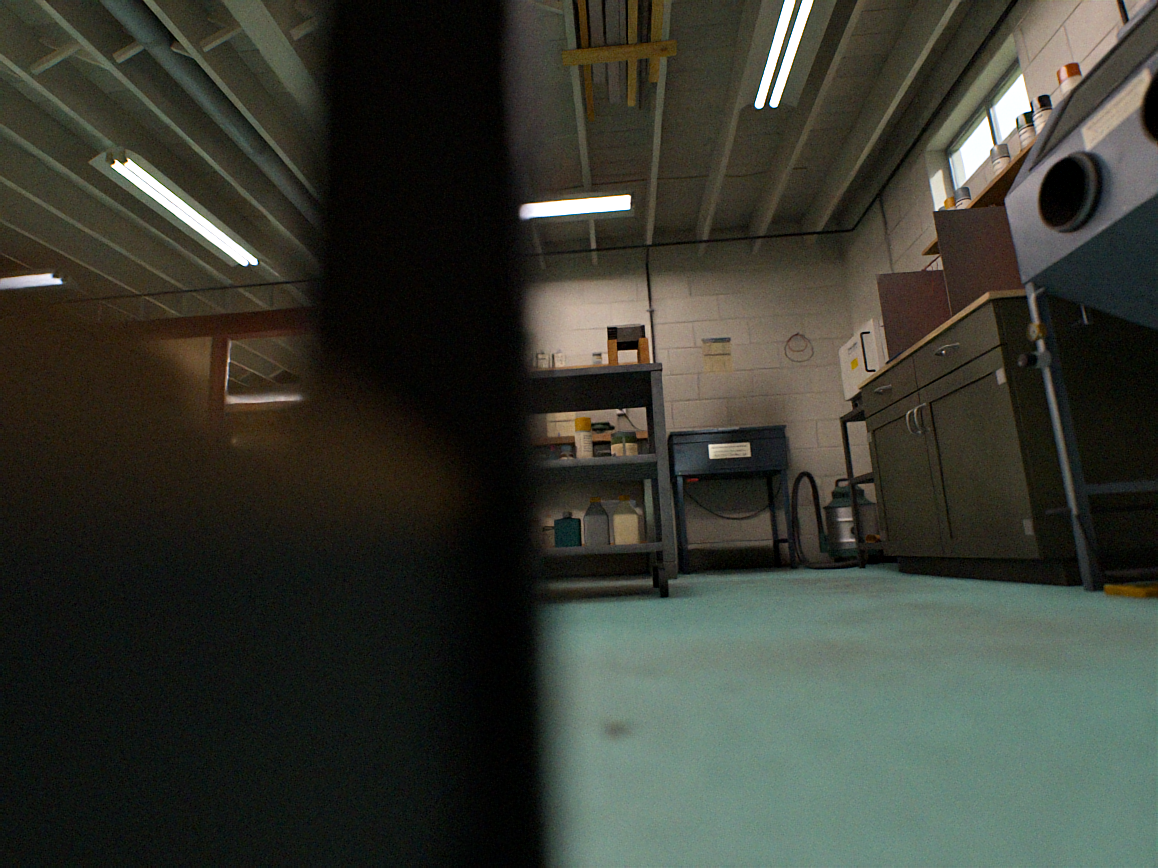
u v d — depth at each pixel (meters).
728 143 3.354
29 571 0.051
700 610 1.632
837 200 3.966
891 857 0.322
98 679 0.057
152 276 4.920
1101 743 0.469
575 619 1.567
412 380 0.210
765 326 4.530
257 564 0.083
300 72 2.708
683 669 0.859
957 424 2.120
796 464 4.324
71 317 0.056
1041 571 1.814
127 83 2.701
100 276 4.879
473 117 0.228
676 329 4.577
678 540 4.209
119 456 0.061
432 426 0.206
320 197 0.226
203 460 0.074
